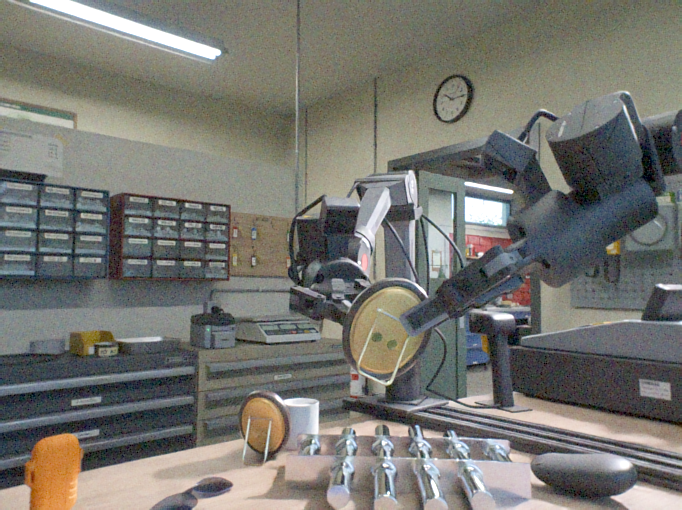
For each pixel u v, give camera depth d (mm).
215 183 2625
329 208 649
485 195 9470
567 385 1201
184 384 2081
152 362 2012
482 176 8821
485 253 443
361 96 4381
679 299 1136
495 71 3433
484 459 763
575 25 3064
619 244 2694
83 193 2126
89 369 1884
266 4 3209
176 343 2141
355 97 4437
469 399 1236
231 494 664
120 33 3250
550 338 1254
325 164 4707
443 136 3722
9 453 1745
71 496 623
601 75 2941
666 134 491
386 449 740
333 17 3342
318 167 4782
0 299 2087
